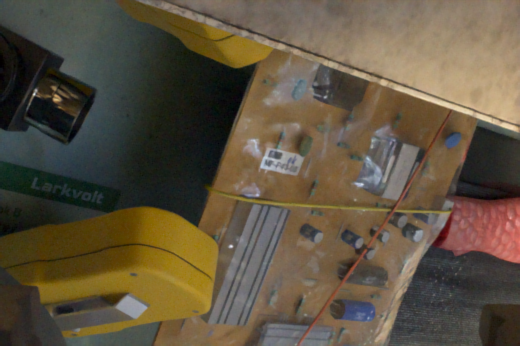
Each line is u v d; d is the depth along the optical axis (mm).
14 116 496
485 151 840
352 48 304
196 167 650
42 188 582
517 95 366
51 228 531
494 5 339
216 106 643
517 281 918
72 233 522
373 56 311
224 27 271
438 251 824
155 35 594
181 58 612
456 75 340
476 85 349
